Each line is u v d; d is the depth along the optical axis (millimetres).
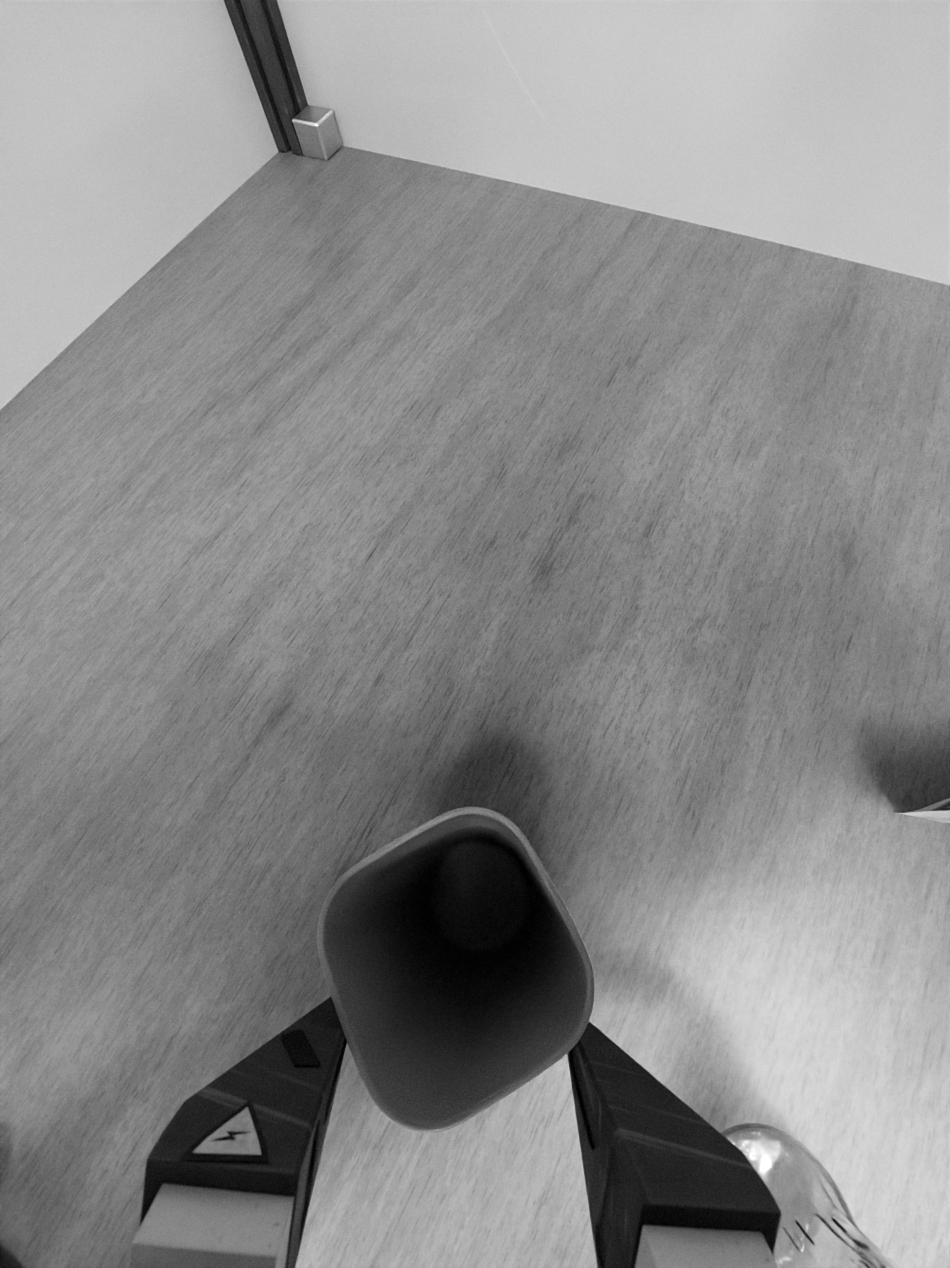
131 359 363
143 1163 190
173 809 240
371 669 258
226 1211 77
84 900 228
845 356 310
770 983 196
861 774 221
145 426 336
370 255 385
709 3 272
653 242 364
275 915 219
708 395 307
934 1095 179
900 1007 189
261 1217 77
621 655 250
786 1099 182
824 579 257
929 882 204
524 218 387
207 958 215
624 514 280
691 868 213
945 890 202
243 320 368
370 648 263
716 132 319
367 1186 183
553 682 248
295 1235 86
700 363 317
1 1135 196
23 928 225
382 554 283
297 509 300
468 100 370
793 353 314
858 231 326
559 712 242
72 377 361
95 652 275
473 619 264
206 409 337
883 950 197
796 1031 189
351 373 339
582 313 342
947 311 318
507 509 288
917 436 284
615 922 208
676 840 218
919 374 301
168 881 228
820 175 312
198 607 280
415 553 282
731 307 333
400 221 398
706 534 272
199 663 267
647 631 254
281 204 421
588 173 374
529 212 389
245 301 376
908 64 257
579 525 280
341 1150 187
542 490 291
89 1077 202
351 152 443
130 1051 204
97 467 326
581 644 254
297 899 221
